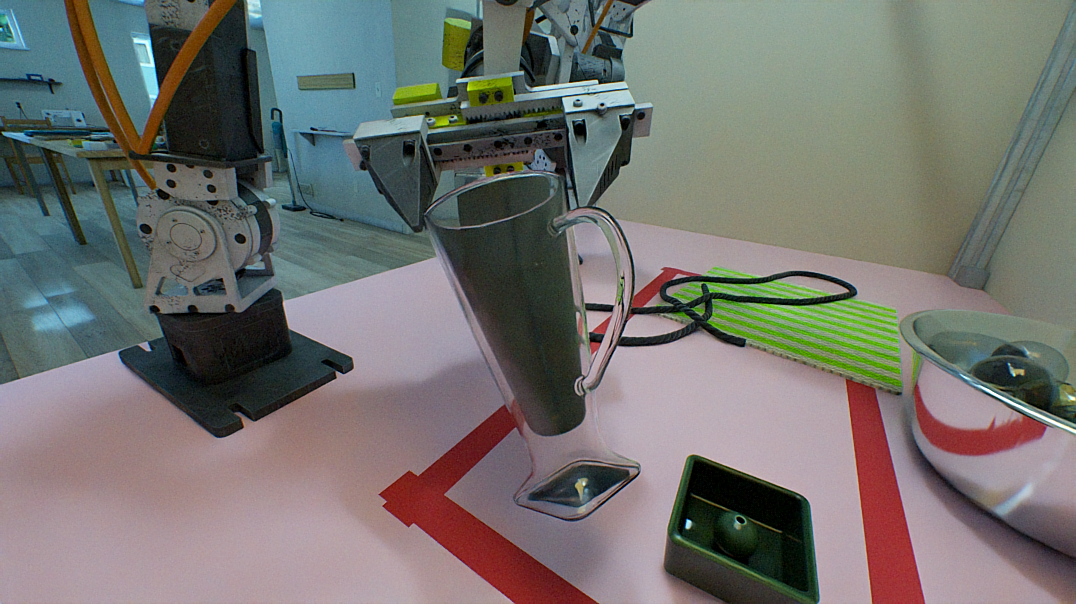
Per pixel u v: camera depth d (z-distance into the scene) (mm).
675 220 1132
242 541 235
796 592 191
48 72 5013
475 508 265
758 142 964
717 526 237
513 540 246
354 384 384
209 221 313
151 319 1919
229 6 230
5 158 4373
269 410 337
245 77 323
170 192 301
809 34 851
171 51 269
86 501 252
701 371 439
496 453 312
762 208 1002
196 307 338
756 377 433
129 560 220
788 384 423
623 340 481
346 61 3451
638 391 398
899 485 300
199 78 277
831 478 304
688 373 434
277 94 4209
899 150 828
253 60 328
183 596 205
